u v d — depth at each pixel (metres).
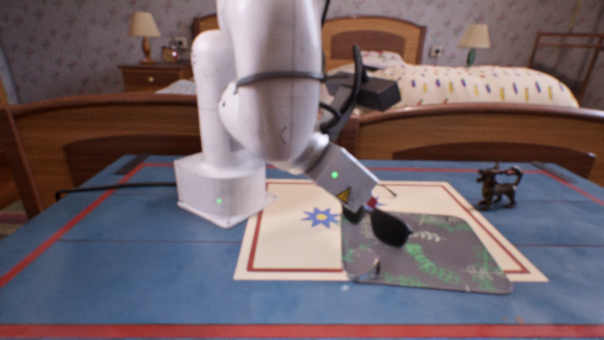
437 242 0.477
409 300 0.371
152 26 2.397
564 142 0.939
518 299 0.378
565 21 2.670
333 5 2.577
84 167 0.926
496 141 0.930
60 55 2.665
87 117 0.873
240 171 0.512
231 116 0.319
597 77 2.673
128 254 0.431
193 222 0.510
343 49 2.641
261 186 0.540
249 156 0.529
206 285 0.383
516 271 0.424
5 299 0.353
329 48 2.637
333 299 0.369
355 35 2.602
